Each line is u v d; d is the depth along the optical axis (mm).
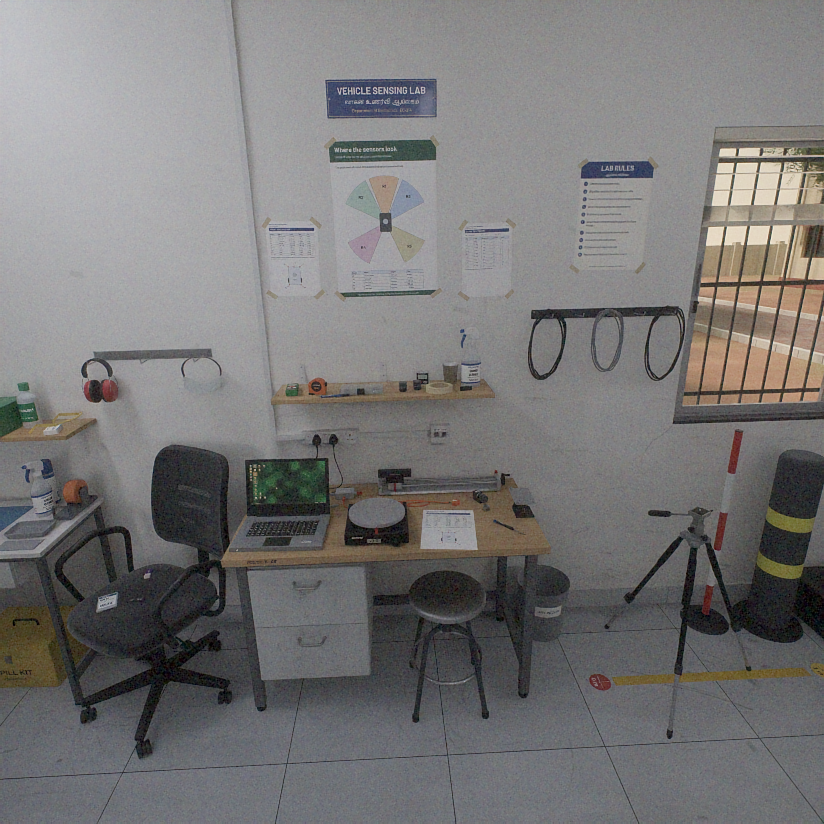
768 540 2429
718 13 1934
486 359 2302
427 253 2152
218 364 2202
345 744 1991
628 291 2236
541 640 2478
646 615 2647
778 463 2360
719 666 2320
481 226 2128
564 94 1995
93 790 1840
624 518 2579
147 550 2522
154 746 1999
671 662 2348
